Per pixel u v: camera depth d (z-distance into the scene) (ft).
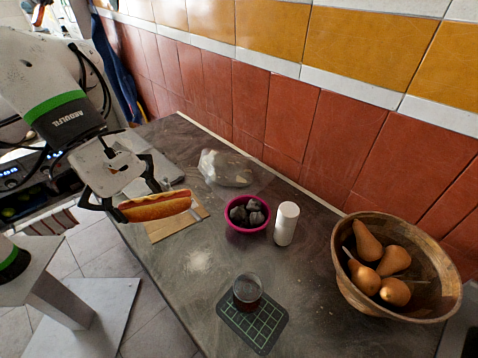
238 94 3.328
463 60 1.559
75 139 1.321
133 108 6.184
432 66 1.685
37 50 1.185
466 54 1.536
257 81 2.956
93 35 5.320
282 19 2.336
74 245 5.853
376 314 2.084
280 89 2.755
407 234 2.220
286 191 3.254
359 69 2.042
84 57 1.494
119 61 5.606
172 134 4.312
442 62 1.638
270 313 2.102
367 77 2.026
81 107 1.294
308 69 2.385
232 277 2.348
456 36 1.531
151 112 6.083
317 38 2.177
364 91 2.096
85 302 4.835
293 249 2.588
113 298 4.899
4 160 3.535
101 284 5.110
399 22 1.705
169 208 1.595
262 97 3.023
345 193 2.782
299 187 3.285
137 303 4.870
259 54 2.738
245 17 2.641
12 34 1.124
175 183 3.347
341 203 2.898
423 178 2.080
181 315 2.085
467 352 2.274
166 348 4.305
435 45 1.623
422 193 2.146
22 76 1.138
